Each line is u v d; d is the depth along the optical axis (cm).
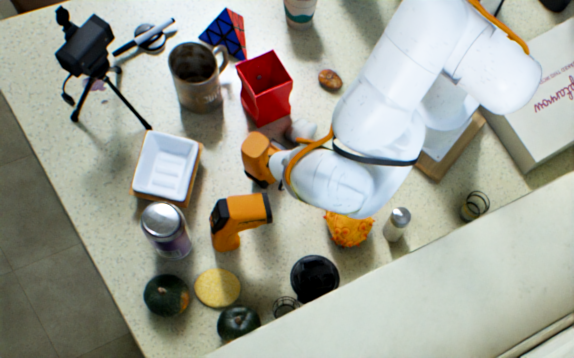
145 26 103.8
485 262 77.9
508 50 69.1
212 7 108.5
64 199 96.2
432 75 65.7
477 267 77.4
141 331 95.3
